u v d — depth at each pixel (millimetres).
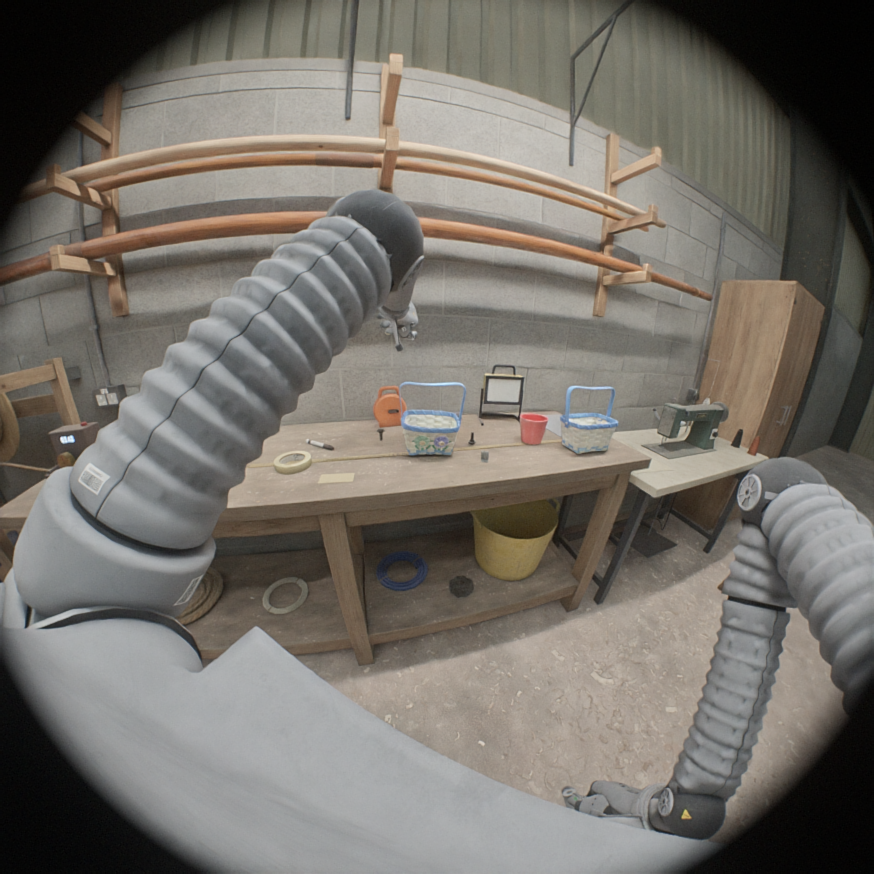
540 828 72
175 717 92
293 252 187
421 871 51
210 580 1047
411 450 865
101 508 109
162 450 133
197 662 139
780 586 211
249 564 1220
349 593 845
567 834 68
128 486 120
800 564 166
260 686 123
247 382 167
